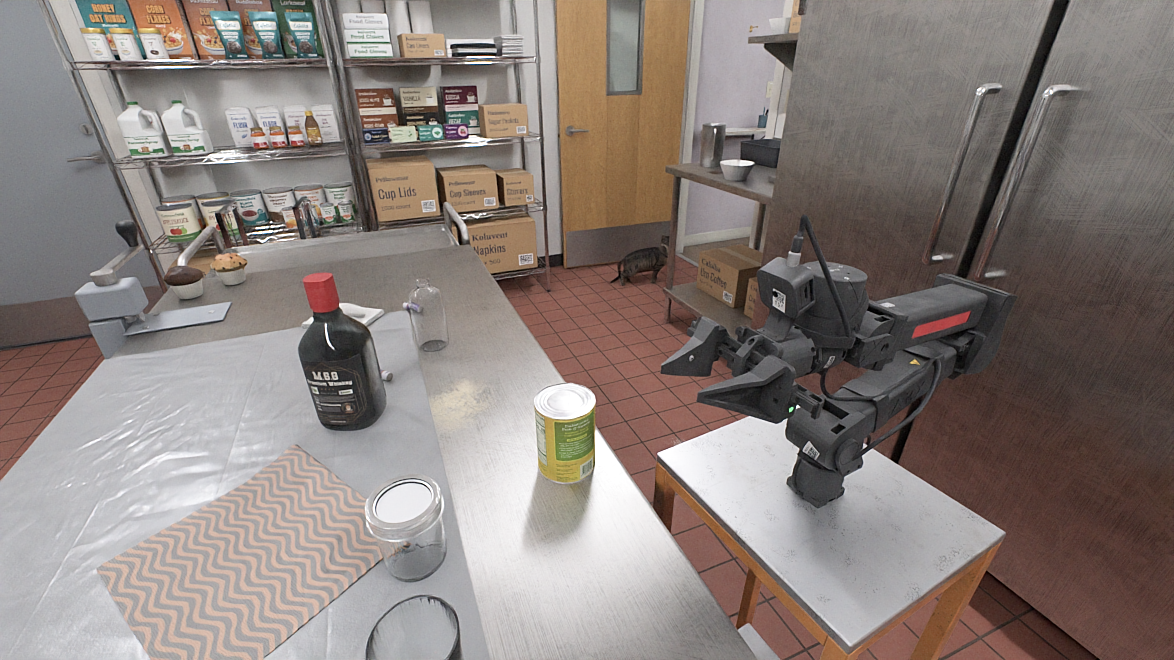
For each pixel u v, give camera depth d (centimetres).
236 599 50.0
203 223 287.9
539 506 60.3
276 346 96.5
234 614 48.6
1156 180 92.2
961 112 119.9
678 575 51.8
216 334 101.7
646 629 46.9
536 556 54.1
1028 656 131.5
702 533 167.8
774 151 249.4
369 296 117.6
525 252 336.5
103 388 84.5
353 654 45.2
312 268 135.1
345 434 72.7
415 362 90.3
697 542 164.7
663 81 348.2
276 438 72.1
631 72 354.6
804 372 51.8
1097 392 105.9
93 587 51.6
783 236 180.8
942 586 59.1
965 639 135.6
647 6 324.1
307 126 275.3
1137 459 101.9
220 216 238.9
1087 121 99.4
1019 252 114.2
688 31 343.0
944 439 139.0
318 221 290.1
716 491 70.0
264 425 74.9
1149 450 100.0
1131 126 93.8
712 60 372.7
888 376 66.3
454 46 276.7
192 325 105.3
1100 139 98.1
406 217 299.3
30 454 70.0
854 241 153.8
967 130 114.2
